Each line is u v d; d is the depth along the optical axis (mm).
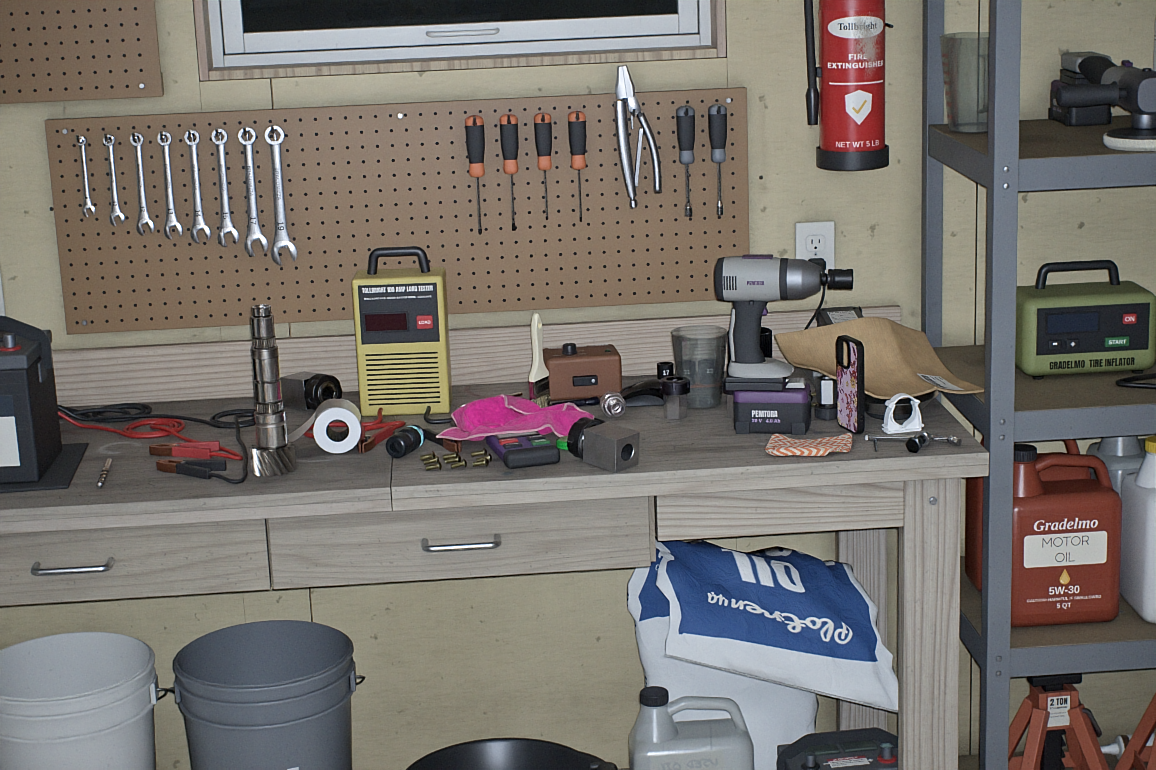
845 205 3501
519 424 3145
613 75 3415
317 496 2935
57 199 3373
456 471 3005
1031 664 3244
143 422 3328
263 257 3424
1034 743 3452
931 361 3362
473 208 3430
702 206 3459
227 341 3468
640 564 3052
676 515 3037
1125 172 3053
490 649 3658
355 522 3002
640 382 3346
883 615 3648
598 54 3406
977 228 3530
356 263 3438
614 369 3376
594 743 3719
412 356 3302
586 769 3498
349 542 3009
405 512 3004
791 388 3139
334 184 3402
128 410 3429
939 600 3103
